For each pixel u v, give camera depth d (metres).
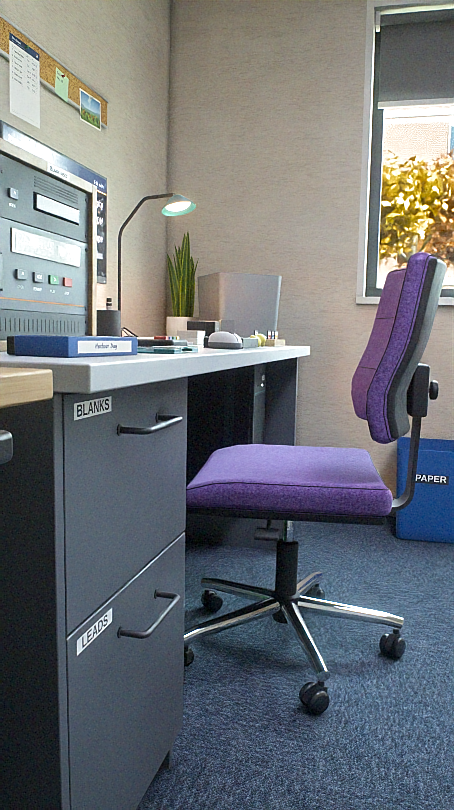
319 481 1.291
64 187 1.052
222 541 2.288
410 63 2.554
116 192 2.316
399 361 1.246
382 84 2.593
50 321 1.034
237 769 1.089
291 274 2.715
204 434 2.024
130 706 0.844
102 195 1.866
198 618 1.686
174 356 0.843
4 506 0.641
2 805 0.687
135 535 0.832
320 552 2.230
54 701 0.652
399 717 1.251
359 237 2.622
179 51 2.738
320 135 2.619
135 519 0.830
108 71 2.194
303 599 1.521
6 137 1.394
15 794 0.681
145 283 2.633
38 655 0.651
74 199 1.086
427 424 2.631
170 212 2.055
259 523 2.243
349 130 2.585
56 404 0.618
